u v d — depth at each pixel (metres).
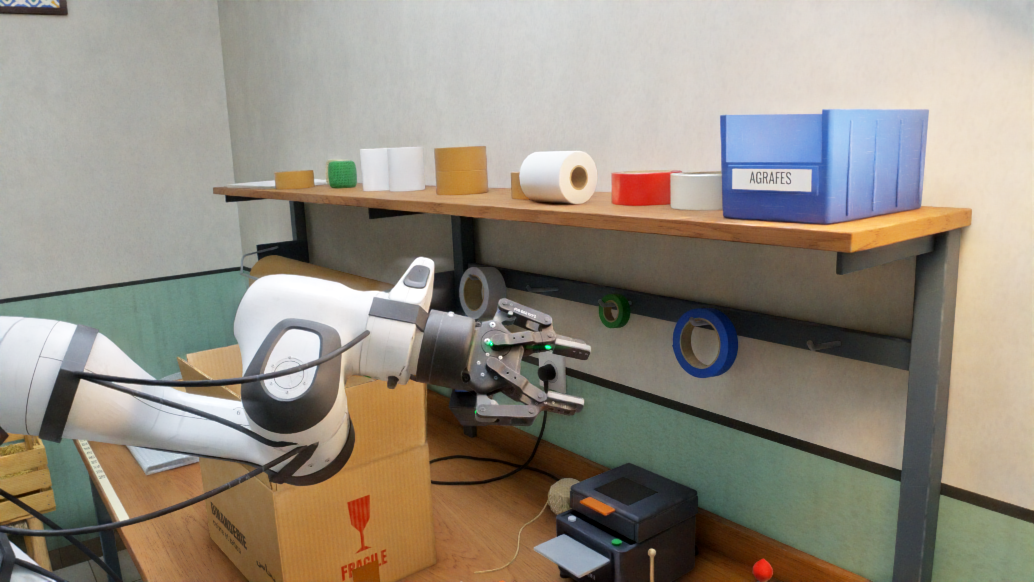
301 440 0.698
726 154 0.914
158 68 3.024
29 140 2.783
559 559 1.181
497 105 1.711
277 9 2.629
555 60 1.535
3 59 2.696
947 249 0.933
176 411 0.772
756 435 1.277
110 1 2.884
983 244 0.946
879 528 1.118
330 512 1.188
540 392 0.757
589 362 1.592
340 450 0.776
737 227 0.877
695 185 1.038
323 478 0.787
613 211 1.076
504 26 1.648
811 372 1.176
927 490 0.996
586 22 1.449
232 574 1.322
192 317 3.236
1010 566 0.971
